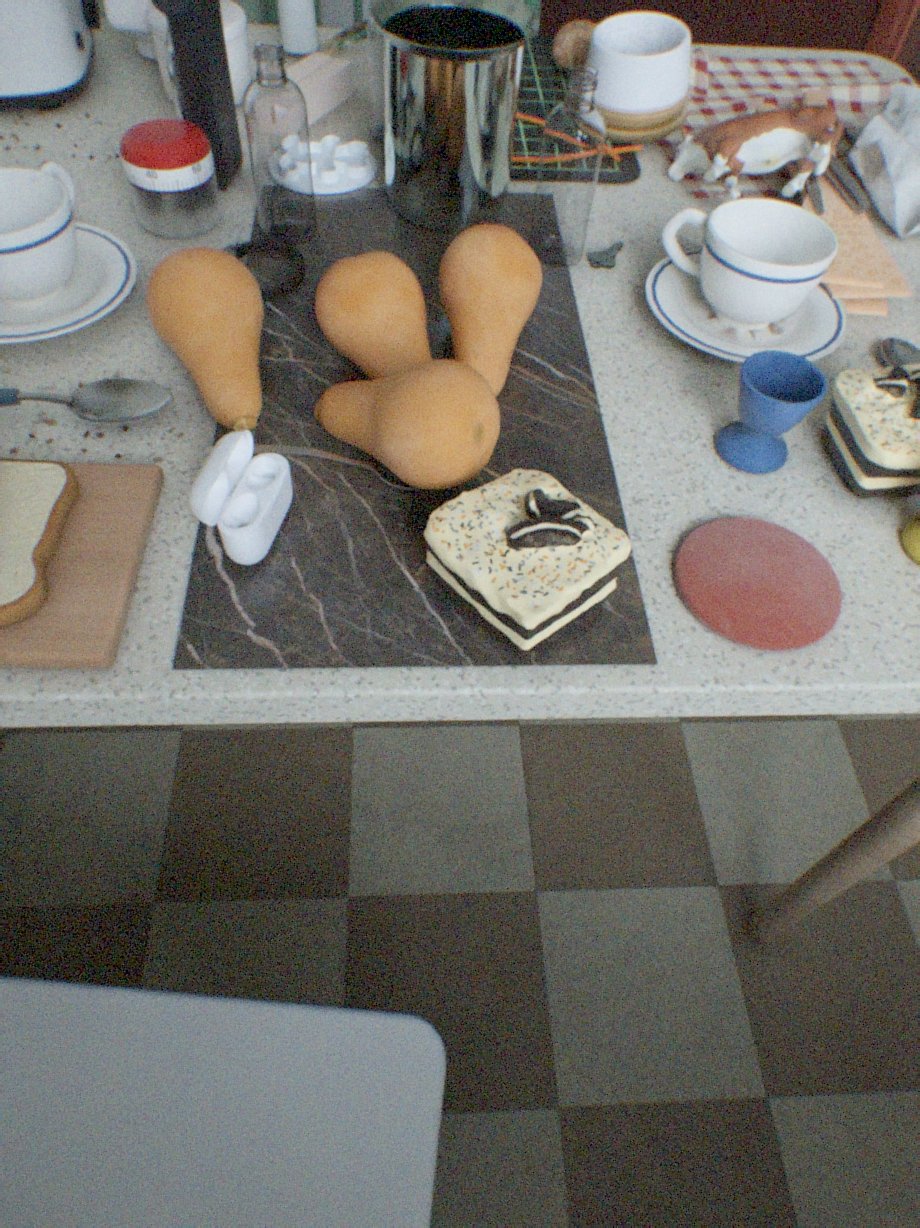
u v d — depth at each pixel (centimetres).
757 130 63.1
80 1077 54.3
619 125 70.9
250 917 104.7
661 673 40.3
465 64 52.1
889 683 40.7
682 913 108.0
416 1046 56.5
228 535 39.8
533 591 37.4
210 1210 50.6
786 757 122.4
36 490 41.8
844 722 126.4
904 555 45.7
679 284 57.7
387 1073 55.4
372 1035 56.7
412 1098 54.7
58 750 116.6
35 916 103.4
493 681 39.5
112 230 60.3
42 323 50.8
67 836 109.5
